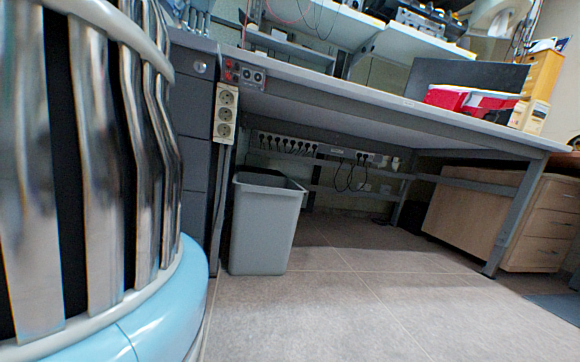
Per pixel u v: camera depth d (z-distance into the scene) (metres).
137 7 0.218
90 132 0.187
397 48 1.245
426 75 1.215
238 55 0.493
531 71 1.295
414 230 1.565
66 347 0.204
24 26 0.151
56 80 0.181
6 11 0.143
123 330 0.233
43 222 0.173
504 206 1.057
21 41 0.152
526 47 1.362
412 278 0.910
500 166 1.489
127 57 0.214
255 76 0.515
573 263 1.167
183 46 0.473
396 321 0.634
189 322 0.302
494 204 1.097
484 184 1.117
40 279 0.181
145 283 0.274
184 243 0.432
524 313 0.802
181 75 0.486
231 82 0.507
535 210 0.950
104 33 0.188
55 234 0.180
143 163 0.234
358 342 0.535
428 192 1.925
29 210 0.165
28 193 0.163
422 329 0.622
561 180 0.931
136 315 0.252
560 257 1.095
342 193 1.502
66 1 0.157
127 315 0.250
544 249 1.039
